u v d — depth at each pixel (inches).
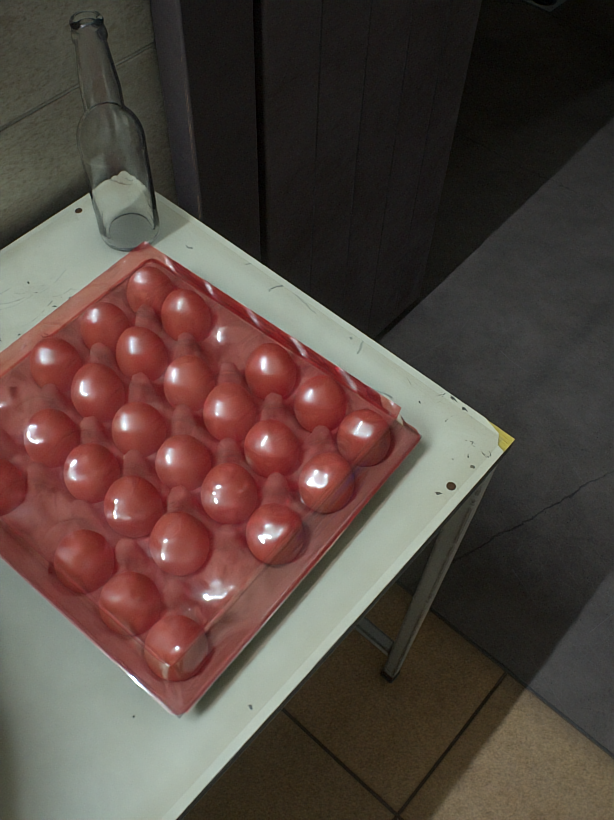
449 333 66.14
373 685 50.10
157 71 31.47
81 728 20.58
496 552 55.31
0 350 27.44
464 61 47.70
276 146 37.97
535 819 45.81
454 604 53.16
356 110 41.58
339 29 36.20
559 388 63.23
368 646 51.49
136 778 19.93
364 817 45.79
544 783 46.93
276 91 35.41
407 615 40.35
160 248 30.27
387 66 41.32
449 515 24.32
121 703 20.97
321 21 34.80
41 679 21.26
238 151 35.78
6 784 19.76
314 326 28.27
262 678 21.42
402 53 41.69
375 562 23.35
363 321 60.25
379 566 23.28
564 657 51.24
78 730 20.55
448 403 26.53
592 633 52.16
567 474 58.86
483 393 62.82
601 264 70.96
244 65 32.58
